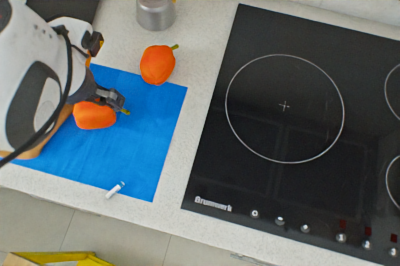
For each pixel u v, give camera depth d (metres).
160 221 0.673
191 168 0.704
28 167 0.701
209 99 0.762
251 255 0.655
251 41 0.808
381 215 0.680
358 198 0.690
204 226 0.671
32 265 0.799
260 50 0.801
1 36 0.361
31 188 0.689
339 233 0.665
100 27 0.819
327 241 0.661
